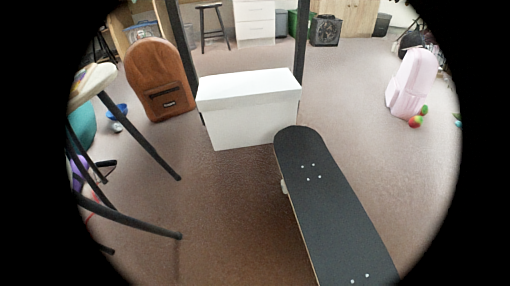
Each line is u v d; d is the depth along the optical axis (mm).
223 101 629
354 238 436
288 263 474
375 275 363
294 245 510
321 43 1892
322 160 632
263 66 1526
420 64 750
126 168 743
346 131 873
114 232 532
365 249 412
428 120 921
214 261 482
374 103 1055
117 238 517
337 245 427
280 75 735
